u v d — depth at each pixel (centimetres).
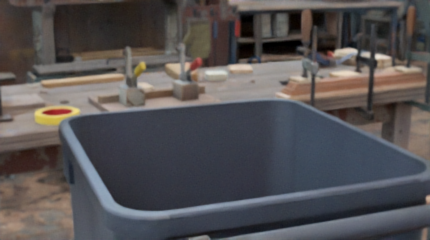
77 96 187.0
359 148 124.9
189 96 173.4
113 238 90.8
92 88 197.8
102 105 168.2
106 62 361.0
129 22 430.6
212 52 460.5
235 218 88.5
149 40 440.1
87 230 115.2
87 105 176.2
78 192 121.2
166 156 144.9
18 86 201.0
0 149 148.2
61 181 352.3
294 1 541.3
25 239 280.2
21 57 403.3
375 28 182.6
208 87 199.4
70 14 411.2
